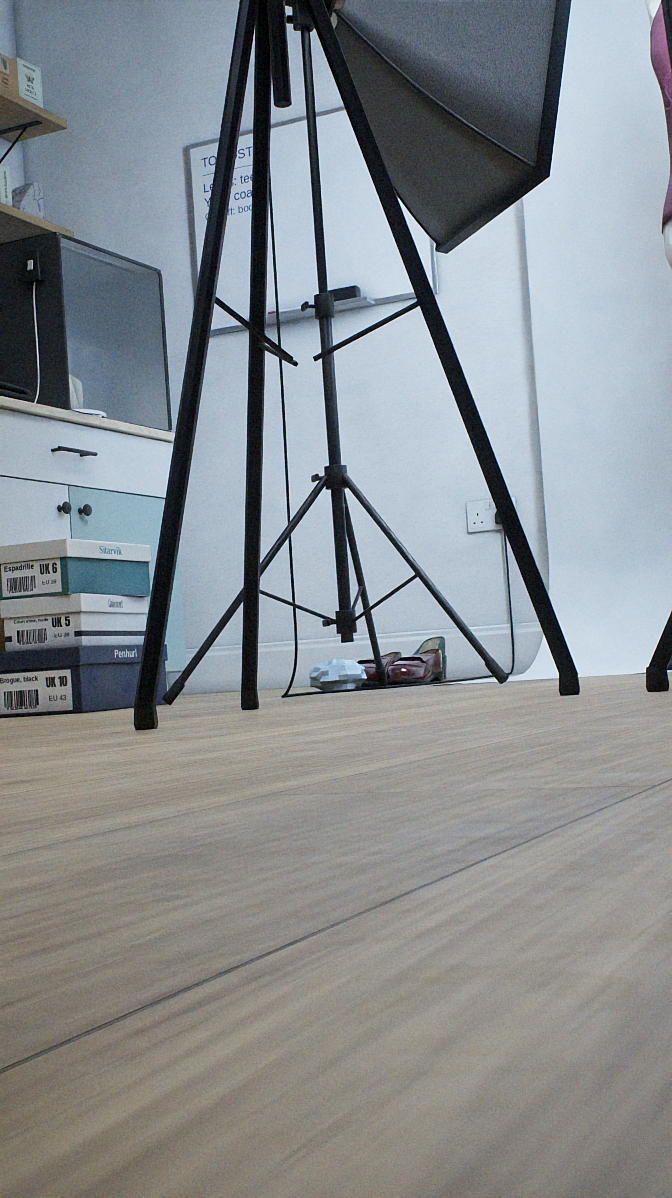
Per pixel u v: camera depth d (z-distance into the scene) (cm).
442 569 415.1
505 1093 18.9
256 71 198.6
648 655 360.6
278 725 148.7
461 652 410.6
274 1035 22.7
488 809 53.8
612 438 386.2
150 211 460.0
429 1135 17.5
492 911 32.4
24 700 282.6
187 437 171.8
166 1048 22.4
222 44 449.2
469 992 24.7
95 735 156.1
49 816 63.4
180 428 172.1
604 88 388.9
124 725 183.7
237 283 444.4
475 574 410.7
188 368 174.2
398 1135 17.6
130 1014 24.8
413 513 419.3
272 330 440.3
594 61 390.2
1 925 35.1
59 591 282.4
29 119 458.5
